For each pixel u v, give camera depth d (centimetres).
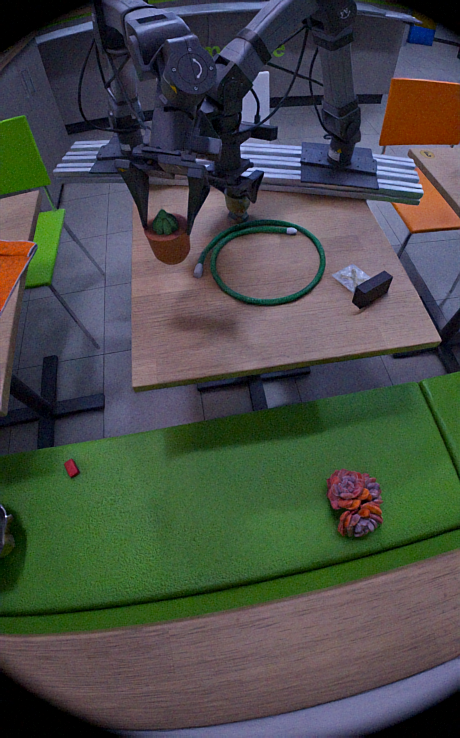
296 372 140.3
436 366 145.2
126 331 155.0
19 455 81.9
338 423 85.6
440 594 27.4
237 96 55.2
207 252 74.8
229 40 209.9
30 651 25.1
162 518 75.1
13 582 67.6
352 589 28.0
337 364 146.0
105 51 51.2
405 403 88.1
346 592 27.9
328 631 26.4
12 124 100.8
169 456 81.9
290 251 76.1
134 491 77.9
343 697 23.8
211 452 82.3
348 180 81.8
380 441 83.3
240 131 66.7
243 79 53.8
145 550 71.8
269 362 62.3
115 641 26.0
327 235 78.6
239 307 68.5
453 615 26.5
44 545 71.8
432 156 97.0
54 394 137.3
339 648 25.8
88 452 82.4
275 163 86.4
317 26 55.2
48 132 181.0
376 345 64.0
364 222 80.9
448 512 74.7
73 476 78.8
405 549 66.0
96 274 172.4
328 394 139.3
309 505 76.3
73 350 150.3
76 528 73.8
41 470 80.0
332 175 82.8
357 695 24.2
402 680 24.5
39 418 131.2
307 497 77.1
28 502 76.3
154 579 69.0
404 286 71.0
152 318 67.3
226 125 60.1
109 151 88.2
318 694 24.0
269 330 65.8
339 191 84.4
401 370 144.4
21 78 144.7
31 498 76.8
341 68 61.3
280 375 139.8
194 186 44.2
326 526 74.1
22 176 115.3
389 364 145.8
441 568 28.5
